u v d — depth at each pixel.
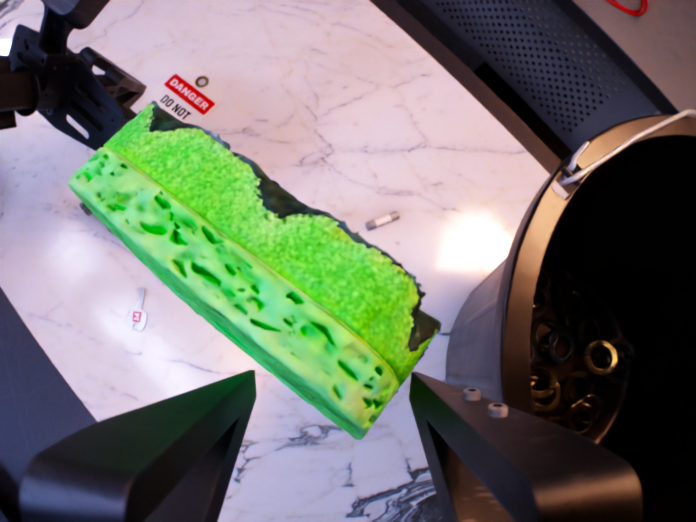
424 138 0.551
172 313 0.474
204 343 0.472
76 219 0.482
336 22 0.574
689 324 0.423
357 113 0.548
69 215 0.482
